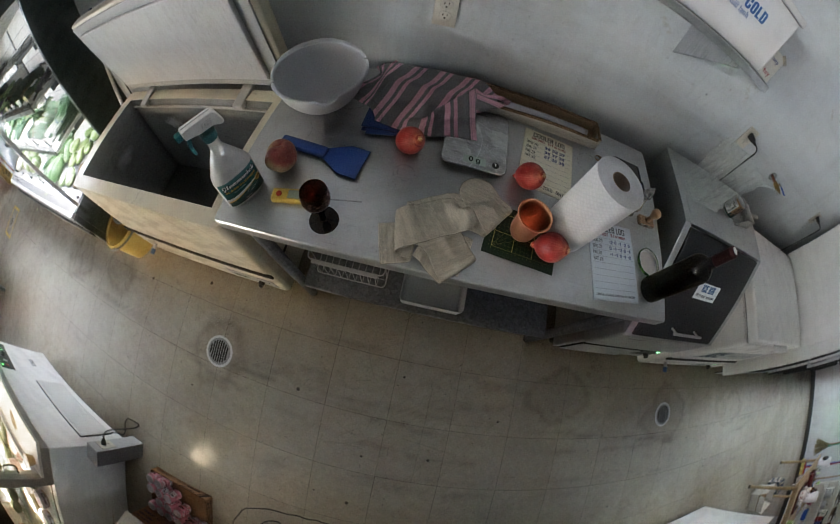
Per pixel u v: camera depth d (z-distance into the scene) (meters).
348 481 1.152
